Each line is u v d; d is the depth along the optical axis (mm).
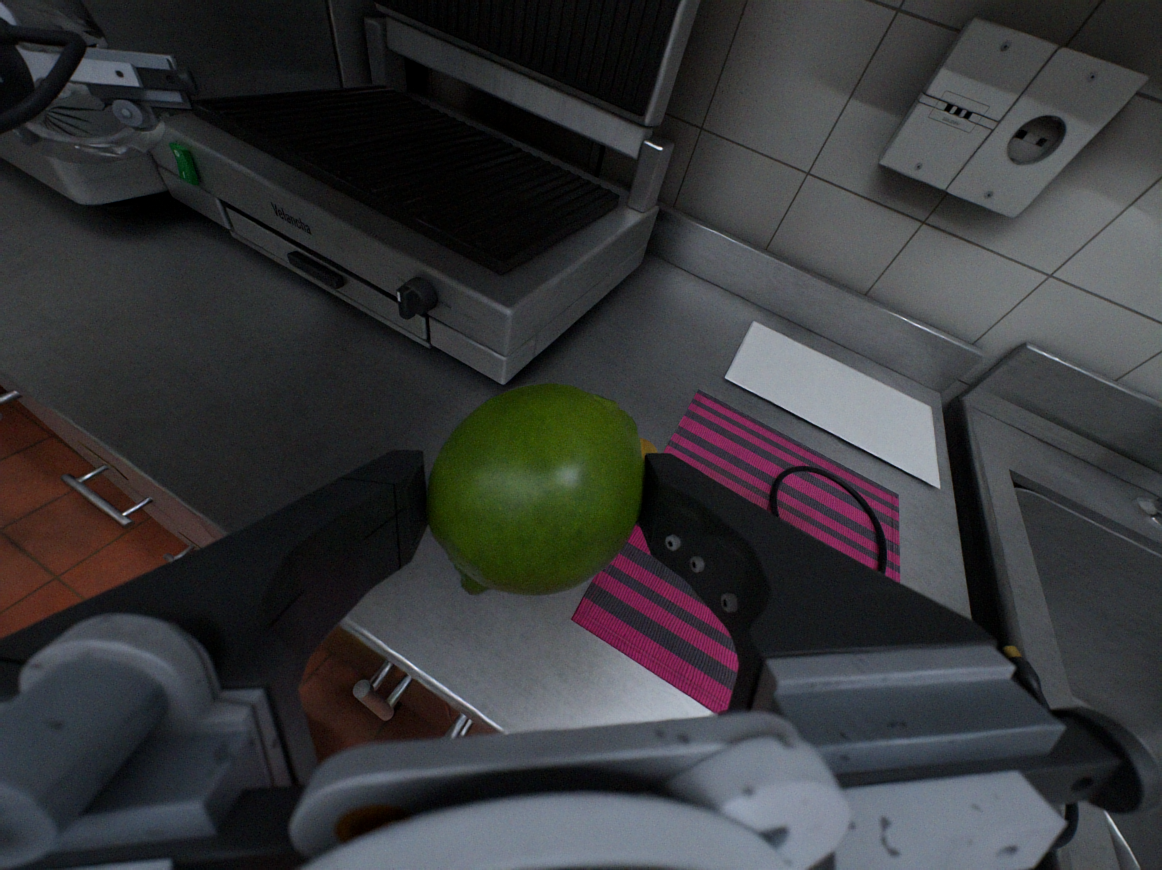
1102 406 526
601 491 112
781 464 428
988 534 430
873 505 421
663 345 518
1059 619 605
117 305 367
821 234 565
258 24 447
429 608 272
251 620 64
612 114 468
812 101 490
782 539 94
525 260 380
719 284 648
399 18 501
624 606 299
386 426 352
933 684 65
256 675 56
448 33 475
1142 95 387
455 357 393
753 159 550
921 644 68
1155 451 530
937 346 565
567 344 476
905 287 558
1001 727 59
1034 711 61
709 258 632
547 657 270
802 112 500
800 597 77
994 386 567
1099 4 369
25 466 1071
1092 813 286
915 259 536
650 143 461
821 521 391
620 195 532
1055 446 577
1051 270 485
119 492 1082
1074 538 531
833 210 544
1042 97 387
